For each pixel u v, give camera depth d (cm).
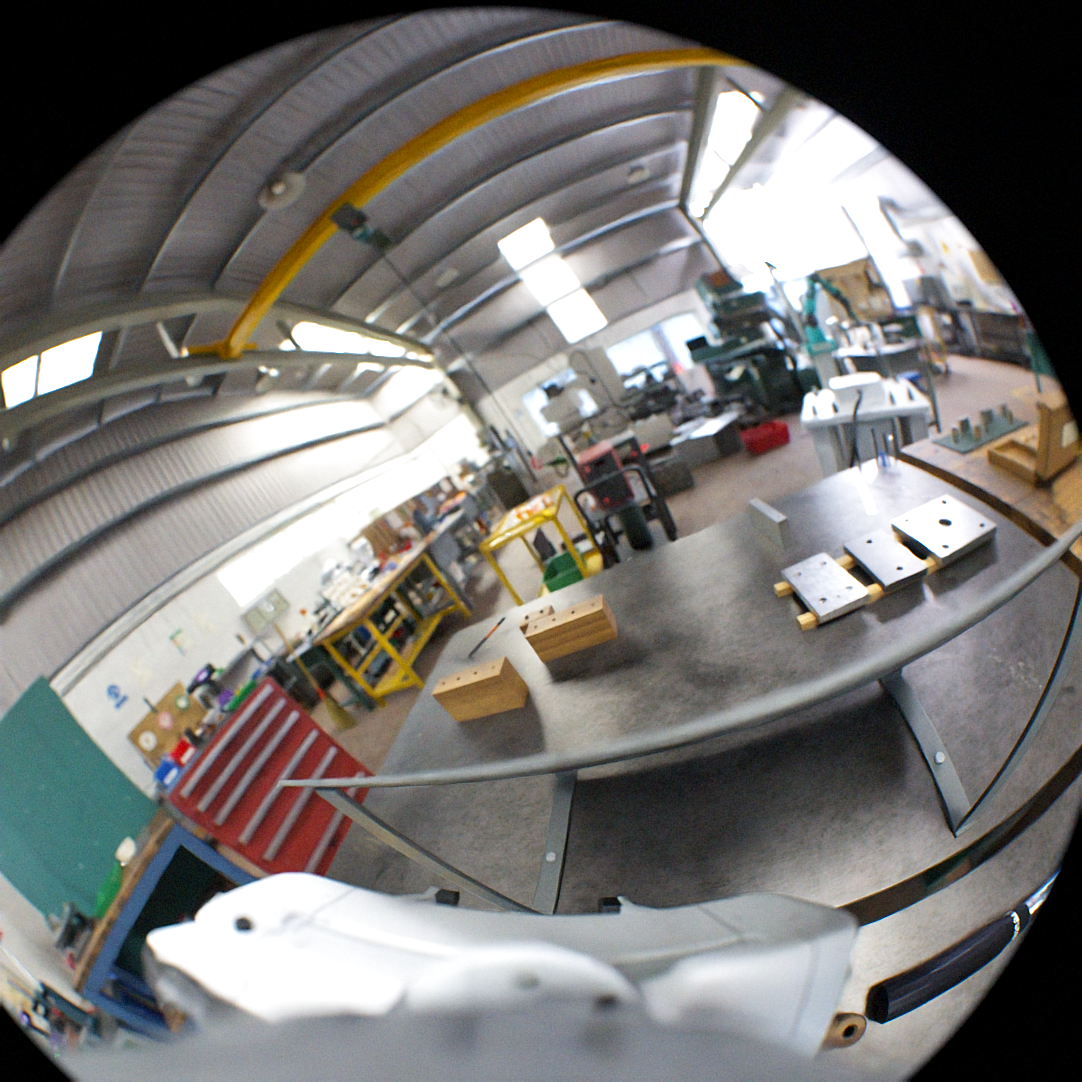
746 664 36.3
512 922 9.5
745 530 56.2
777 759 25.6
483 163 218.2
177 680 310.4
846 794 18.3
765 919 6.7
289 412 585.6
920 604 22.0
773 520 45.4
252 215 164.1
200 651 345.3
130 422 301.2
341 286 389.1
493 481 688.3
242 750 115.6
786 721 27.7
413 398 748.2
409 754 63.6
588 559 256.6
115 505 282.0
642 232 432.4
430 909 10.2
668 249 418.1
